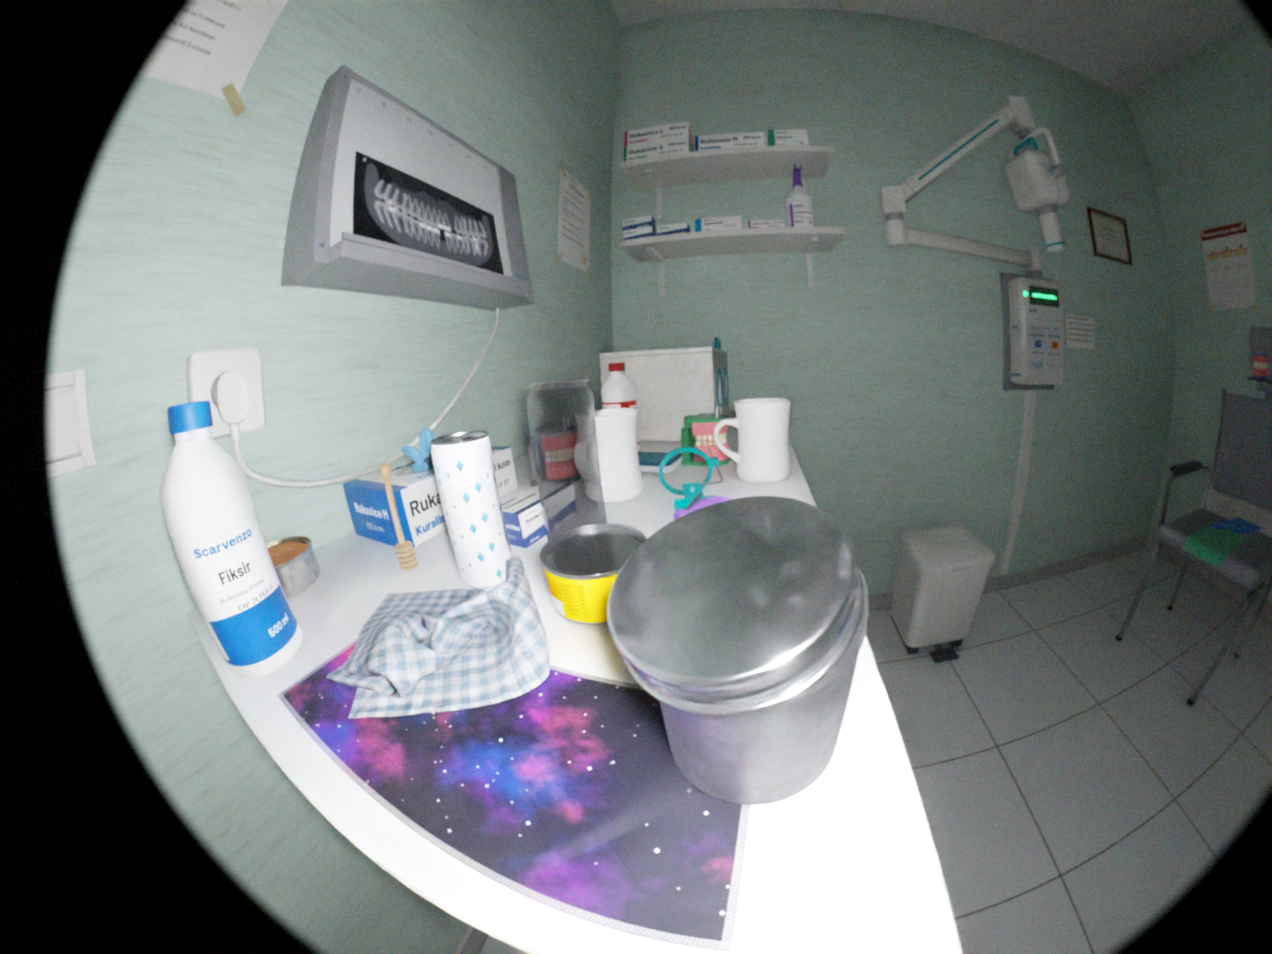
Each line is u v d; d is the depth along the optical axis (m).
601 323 1.209
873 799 0.092
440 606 0.220
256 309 0.188
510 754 0.112
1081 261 1.046
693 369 0.804
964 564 0.961
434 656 0.148
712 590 0.105
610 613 0.105
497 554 0.263
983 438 1.223
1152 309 1.000
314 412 0.278
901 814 0.081
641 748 0.128
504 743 0.118
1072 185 0.988
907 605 1.096
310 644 0.132
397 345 0.416
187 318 0.103
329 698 0.099
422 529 0.324
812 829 0.084
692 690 0.077
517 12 0.477
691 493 0.409
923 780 0.565
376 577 0.239
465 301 0.523
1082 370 1.119
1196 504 0.832
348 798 0.052
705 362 0.799
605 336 1.246
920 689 0.890
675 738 0.107
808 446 1.303
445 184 0.403
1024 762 0.493
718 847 0.078
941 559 0.992
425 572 0.265
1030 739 0.554
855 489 1.308
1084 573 1.184
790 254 1.209
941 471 1.261
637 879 0.062
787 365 1.269
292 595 0.169
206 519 0.075
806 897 0.054
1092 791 0.294
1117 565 1.129
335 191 0.216
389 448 0.401
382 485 0.308
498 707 0.140
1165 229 0.893
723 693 0.075
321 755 0.064
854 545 1.341
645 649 0.088
